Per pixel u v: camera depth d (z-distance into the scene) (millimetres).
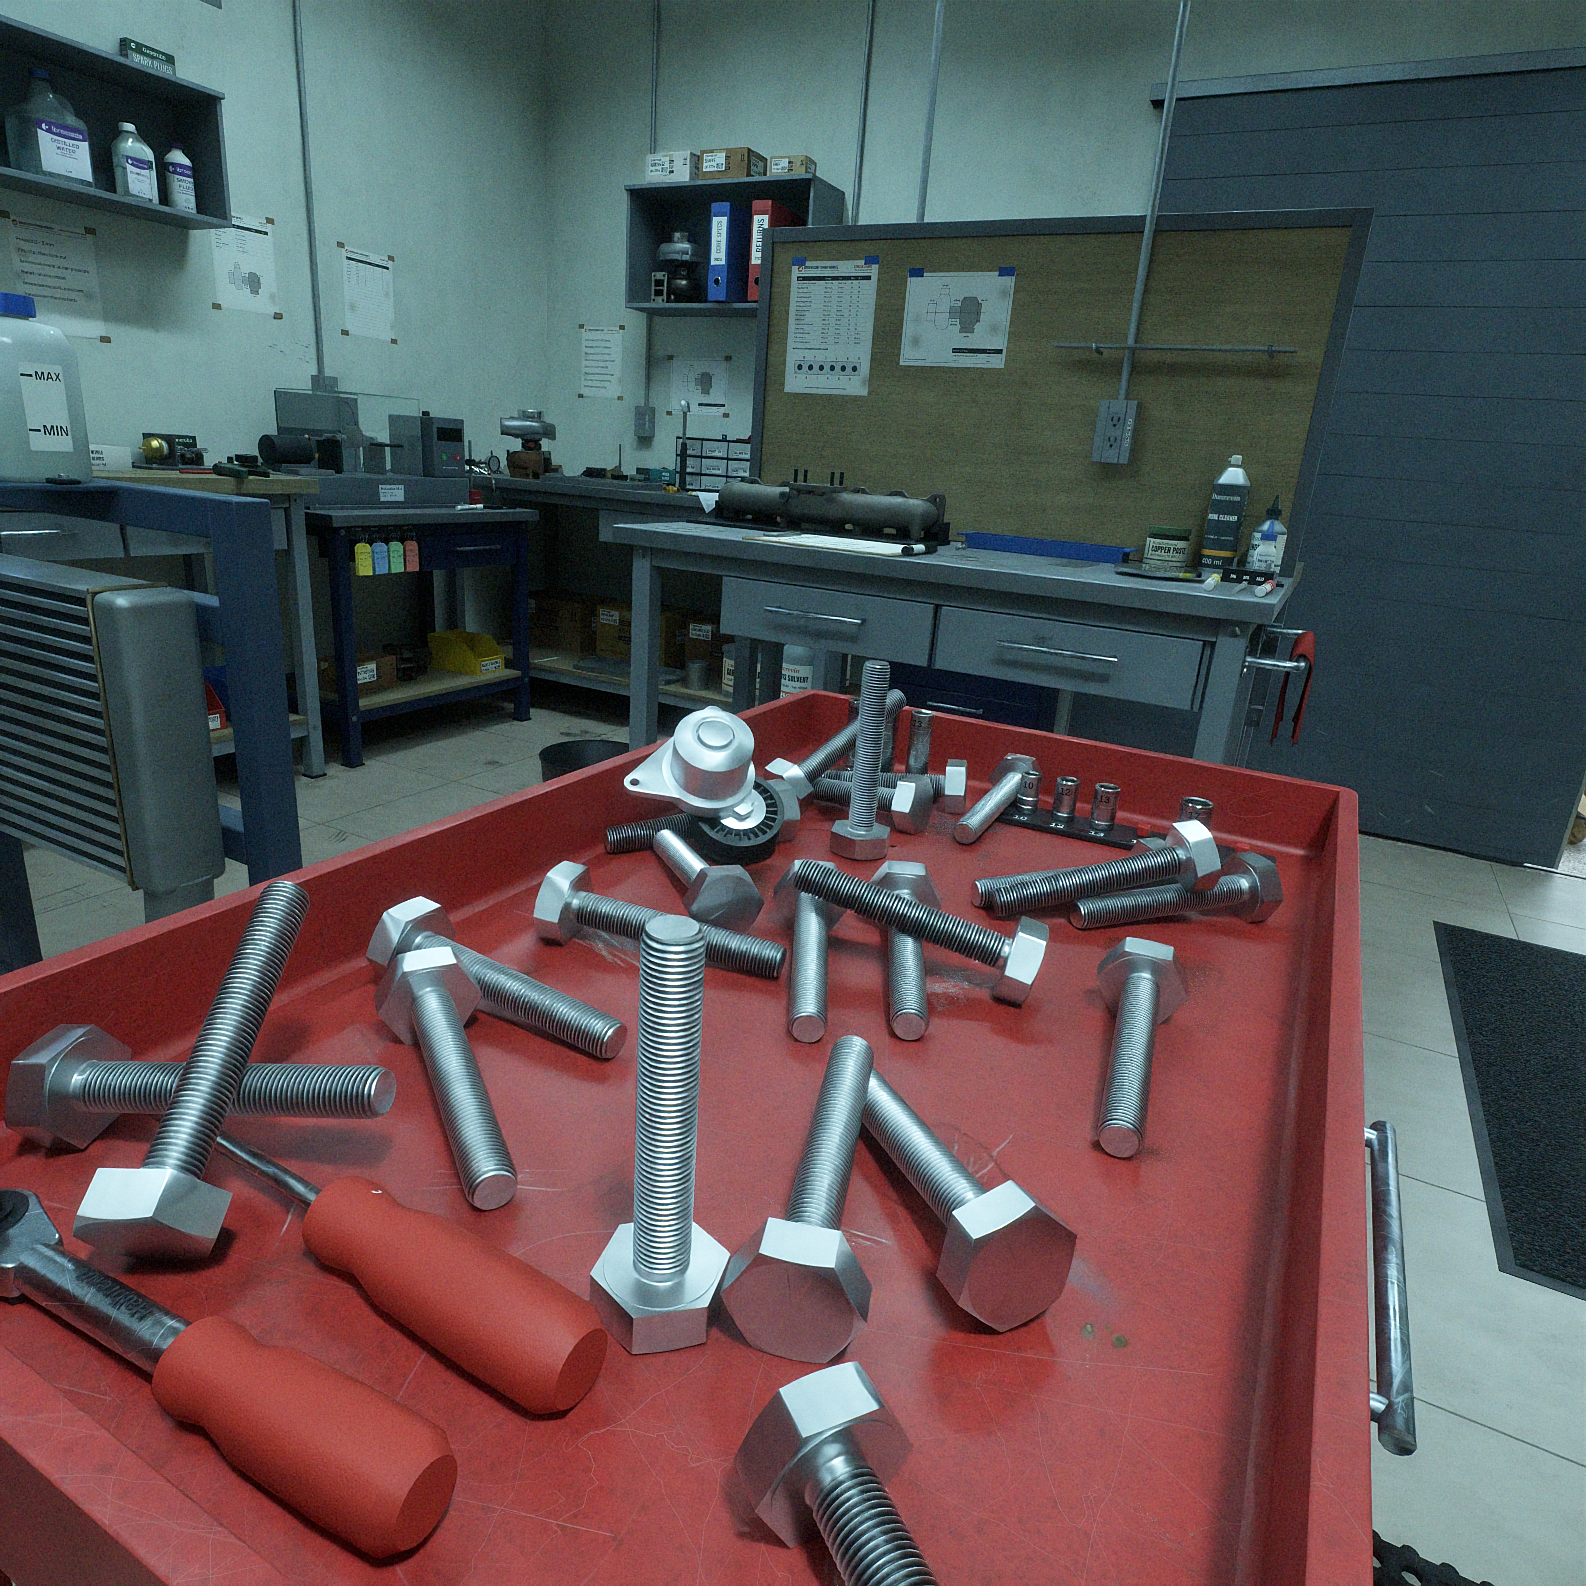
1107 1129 397
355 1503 229
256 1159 344
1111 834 746
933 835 735
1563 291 2758
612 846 653
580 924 535
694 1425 278
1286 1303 328
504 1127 393
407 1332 300
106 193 2649
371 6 3395
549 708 4168
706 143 3868
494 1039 449
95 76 2718
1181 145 3091
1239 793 761
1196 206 3113
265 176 3204
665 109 3912
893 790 744
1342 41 2898
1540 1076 1981
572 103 4091
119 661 954
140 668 962
